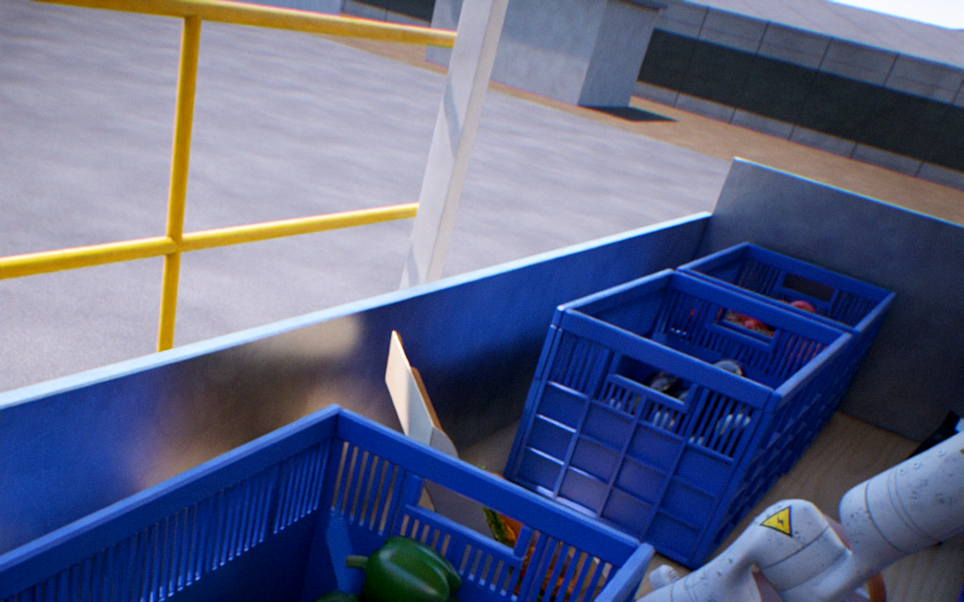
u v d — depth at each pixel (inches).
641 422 55.15
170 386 36.23
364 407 50.01
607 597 29.52
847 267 84.04
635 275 78.20
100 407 33.62
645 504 56.94
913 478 28.69
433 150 122.02
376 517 38.11
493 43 115.24
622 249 72.38
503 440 67.44
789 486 71.39
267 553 37.40
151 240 92.63
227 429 40.67
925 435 85.75
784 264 83.84
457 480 35.41
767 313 66.64
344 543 39.53
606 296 59.99
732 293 67.52
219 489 32.01
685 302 69.55
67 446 33.19
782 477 72.58
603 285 72.69
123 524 28.22
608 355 54.85
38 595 26.37
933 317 81.92
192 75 86.30
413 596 35.01
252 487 33.97
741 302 67.34
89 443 34.03
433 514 36.88
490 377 62.58
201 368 37.26
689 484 54.93
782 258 83.74
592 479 58.30
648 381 67.27
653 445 55.63
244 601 37.58
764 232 86.61
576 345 59.93
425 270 129.25
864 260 83.11
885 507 29.41
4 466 31.21
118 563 29.02
